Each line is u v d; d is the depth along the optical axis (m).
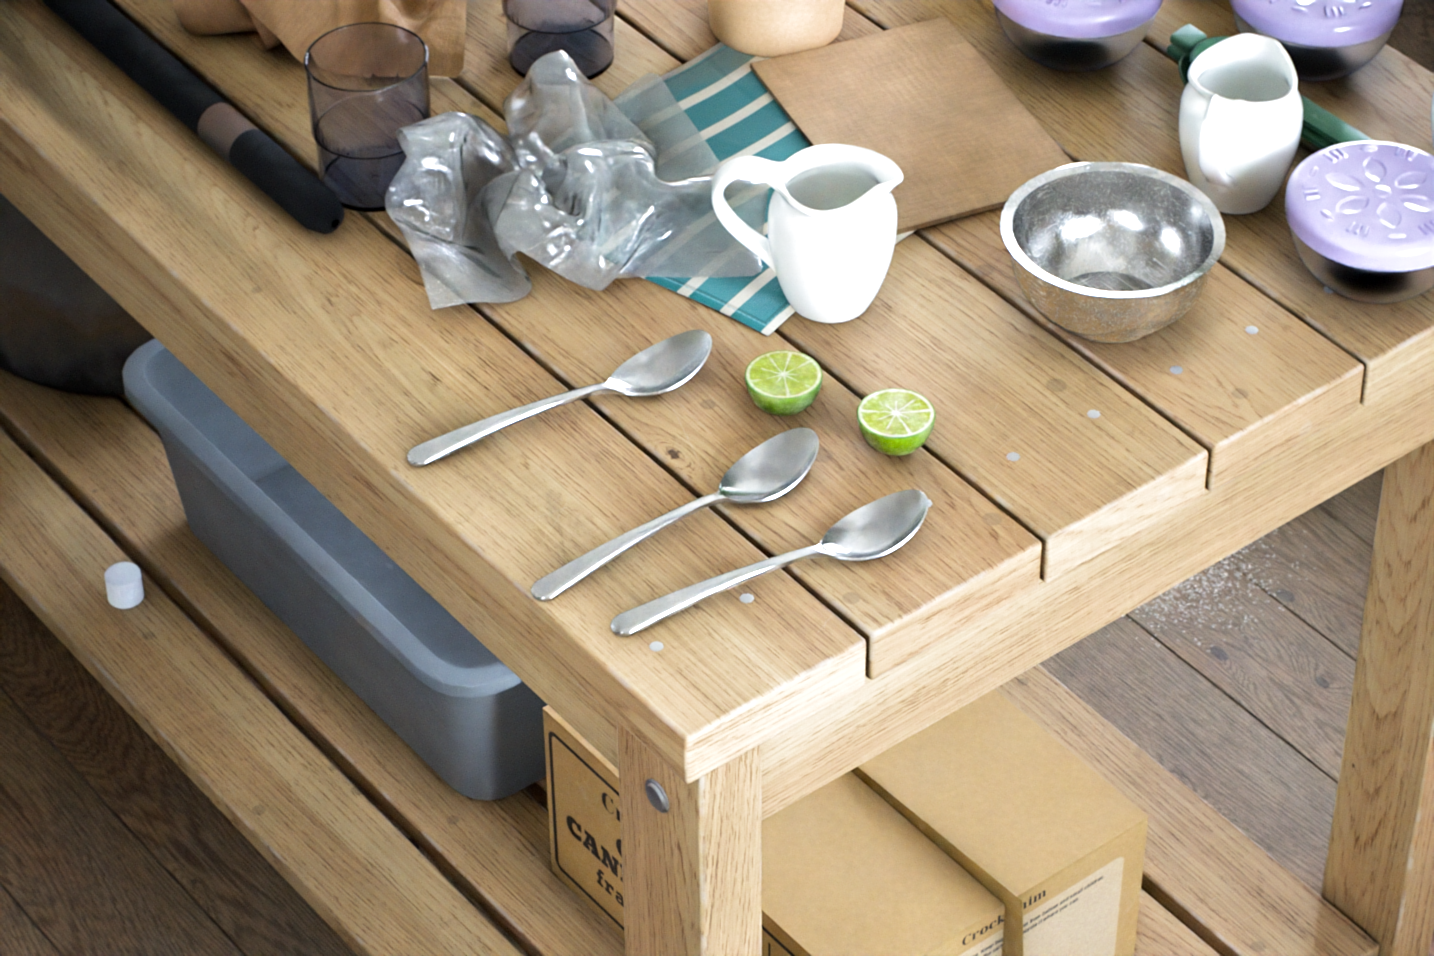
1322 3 2.482
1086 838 2.741
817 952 2.660
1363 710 2.795
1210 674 3.417
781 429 2.266
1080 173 2.349
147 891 3.219
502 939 2.911
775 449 2.237
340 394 2.290
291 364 2.311
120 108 2.511
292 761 3.051
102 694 3.395
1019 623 2.320
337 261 2.386
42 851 3.253
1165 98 2.520
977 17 2.589
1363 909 2.911
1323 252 2.308
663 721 2.087
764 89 2.521
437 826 2.998
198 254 2.393
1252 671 3.420
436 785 3.032
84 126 2.496
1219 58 2.398
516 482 2.230
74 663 3.424
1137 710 3.383
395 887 2.950
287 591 3.110
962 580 2.168
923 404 2.241
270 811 3.010
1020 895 2.701
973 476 2.235
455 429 2.266
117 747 3.346
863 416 2.233
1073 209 2.364
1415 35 4.170
